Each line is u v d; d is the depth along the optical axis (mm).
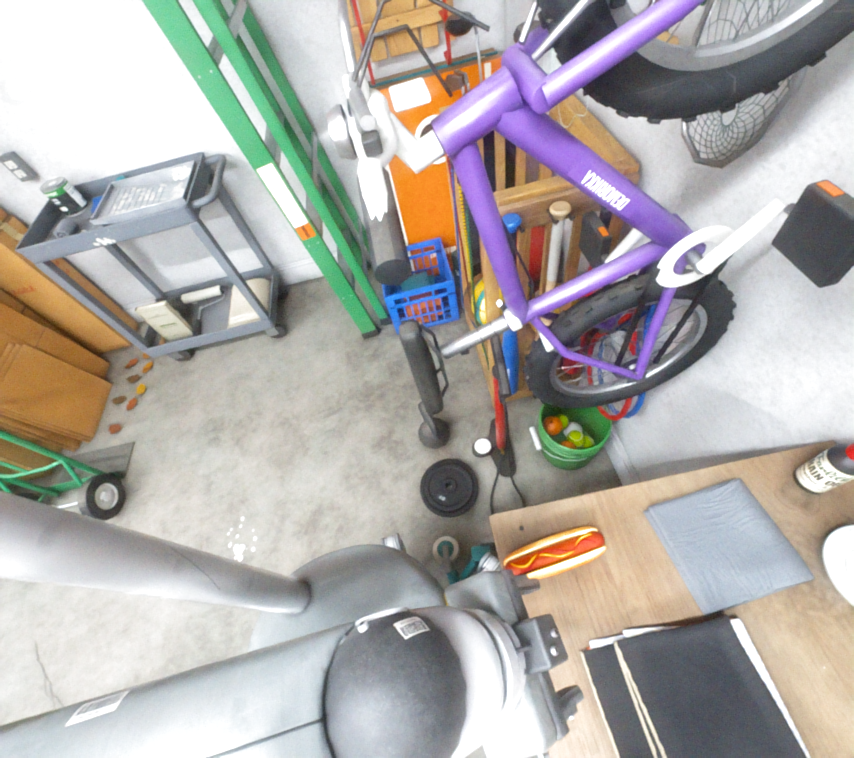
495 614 299
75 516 319
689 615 528
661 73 390
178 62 1535
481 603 310
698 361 899
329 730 195
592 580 568
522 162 1398
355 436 1789
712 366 856
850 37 476
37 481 1949
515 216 919
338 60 1612
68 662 1469
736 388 801
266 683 197
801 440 678
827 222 411
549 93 351
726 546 558
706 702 466
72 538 306
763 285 680
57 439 1935
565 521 616
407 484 1626
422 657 204
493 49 1636
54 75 1506
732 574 539
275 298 2170
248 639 1411
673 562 561
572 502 630
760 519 559
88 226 1667
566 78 344
